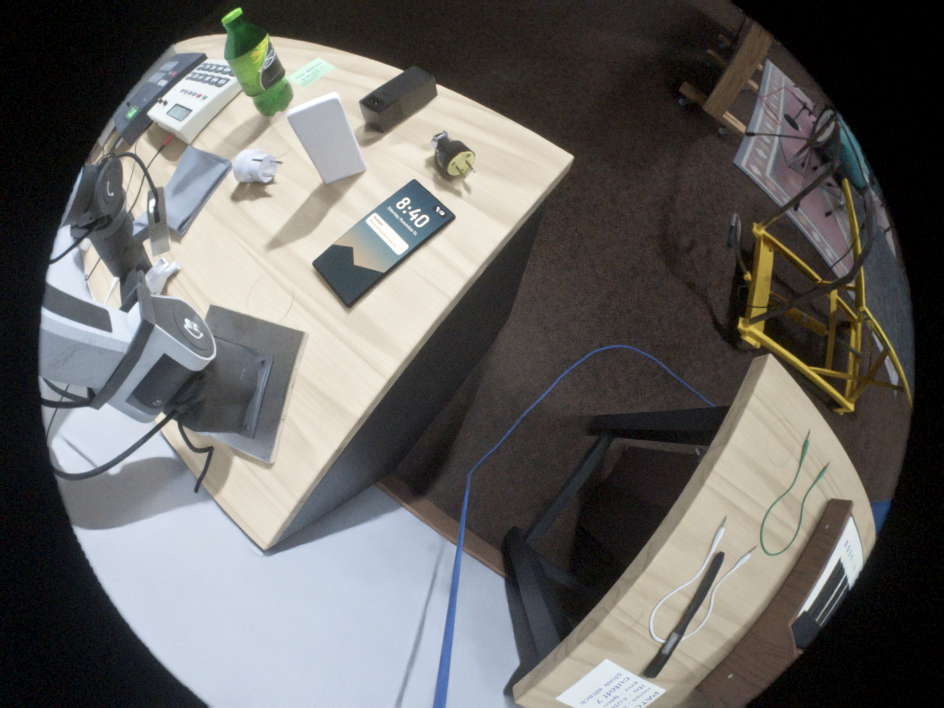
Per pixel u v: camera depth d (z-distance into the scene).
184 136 0.405
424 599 0.537
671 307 1.183
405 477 1.100
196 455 0.364
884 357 0.631
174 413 0.261
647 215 1.233
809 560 0.315
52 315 0.092
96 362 0.153
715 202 1.252
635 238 1.218
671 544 0.356
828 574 0.278
